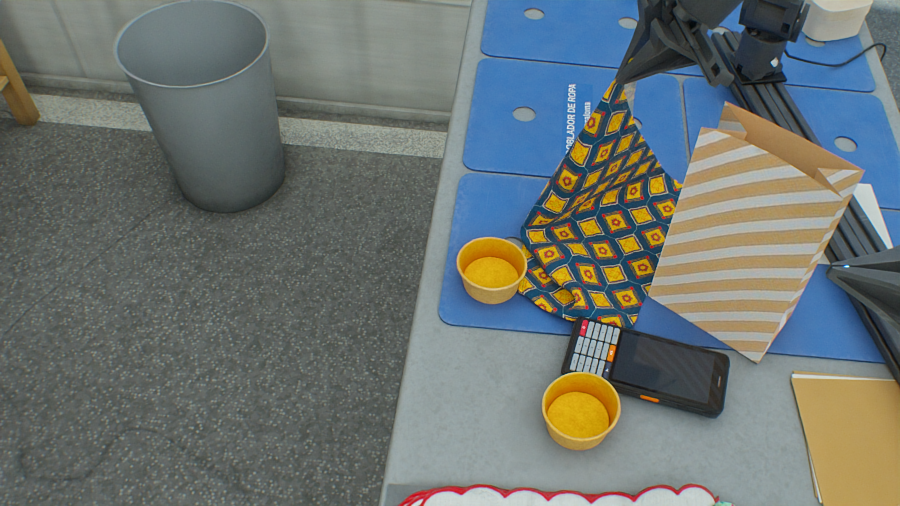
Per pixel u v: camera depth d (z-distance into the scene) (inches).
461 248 36.33
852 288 21.63
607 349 32.41
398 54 79.53
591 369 31.82
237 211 75.21
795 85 46.10
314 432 61.50
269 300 69.02
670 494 28.26
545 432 30.89
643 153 36.11
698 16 26.99
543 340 33.61
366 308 69.24
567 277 34.49
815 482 30.31
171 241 72.34
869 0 48.29
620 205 38.49
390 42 78.50
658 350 32.54
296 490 58.48
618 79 29.74
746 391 32.75
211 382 63.58
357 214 76.09
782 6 39.72
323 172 79.29
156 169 77.87
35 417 60.59
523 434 30.77
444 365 32.47
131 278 69.42
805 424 31.81
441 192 38.65
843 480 30.38
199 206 74.74
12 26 79.48
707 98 44.61
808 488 30.22
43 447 59.14
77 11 77.74
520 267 34.93
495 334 33.62
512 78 44.46
